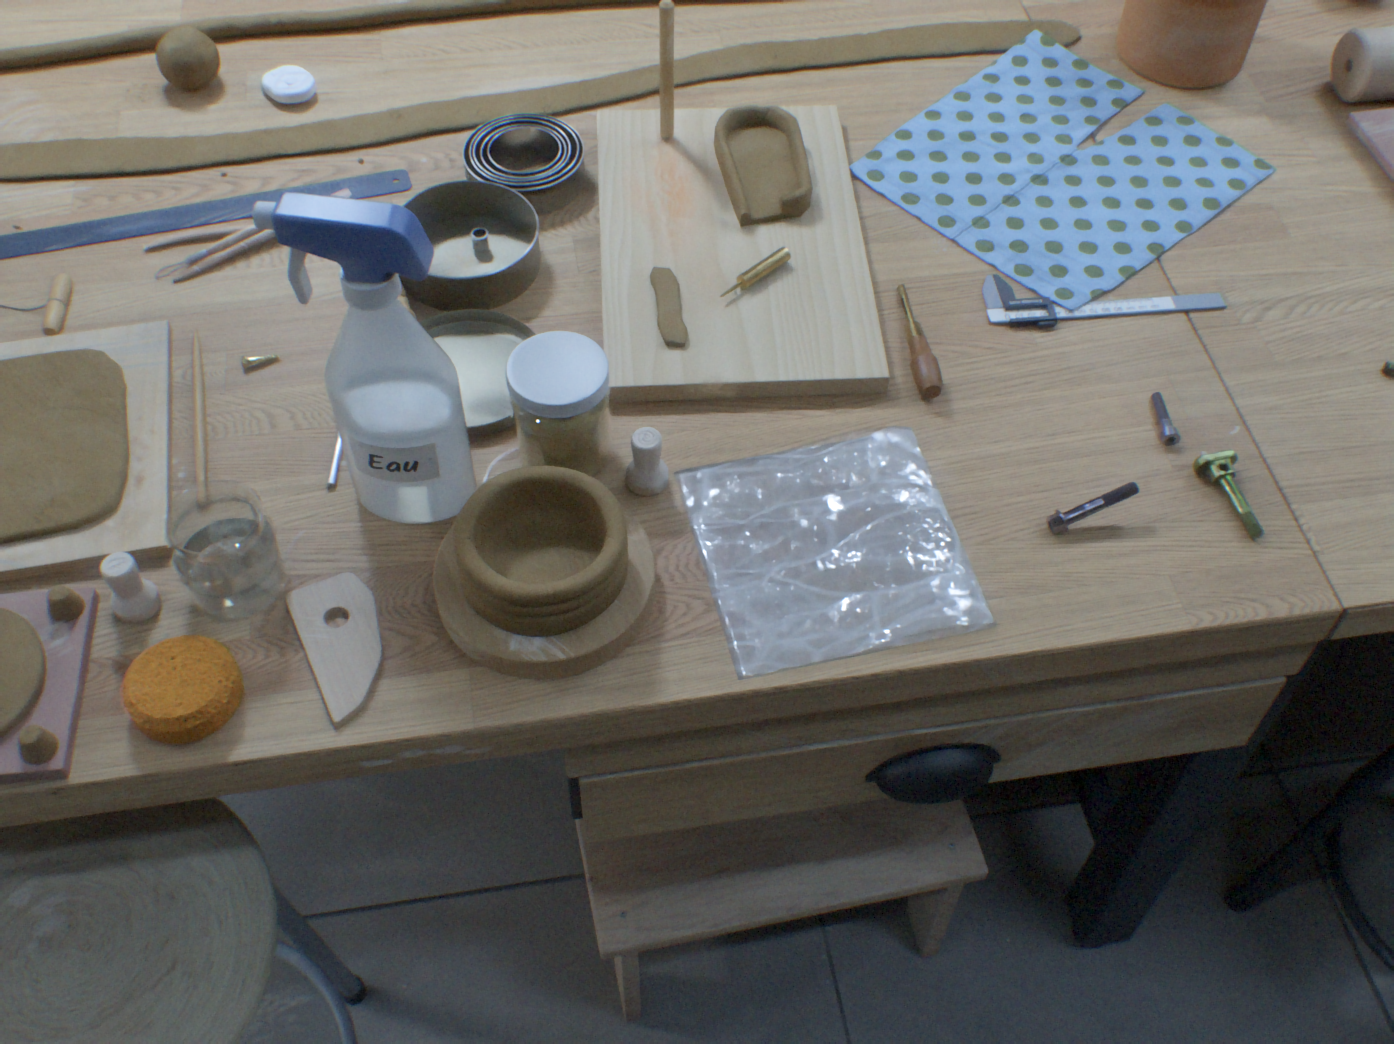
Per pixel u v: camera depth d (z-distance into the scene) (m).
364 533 0.992
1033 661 0.951
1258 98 1.316
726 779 1.032
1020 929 1.658
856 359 1.078
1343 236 1.201
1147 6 1.287
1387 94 1.289
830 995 1.607
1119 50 1.347
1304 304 1.150
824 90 1.311
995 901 1.678
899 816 1.491
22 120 1.263
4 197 1.200
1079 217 1.205
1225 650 0.984
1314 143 1.277
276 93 1.271
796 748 1.018
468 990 1.603
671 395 1.068
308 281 0.866
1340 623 0.982
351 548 0.984
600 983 1.611
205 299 1.130
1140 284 1.160
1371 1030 1.594
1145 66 1.322
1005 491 1.025
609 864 1.453
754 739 0.996
